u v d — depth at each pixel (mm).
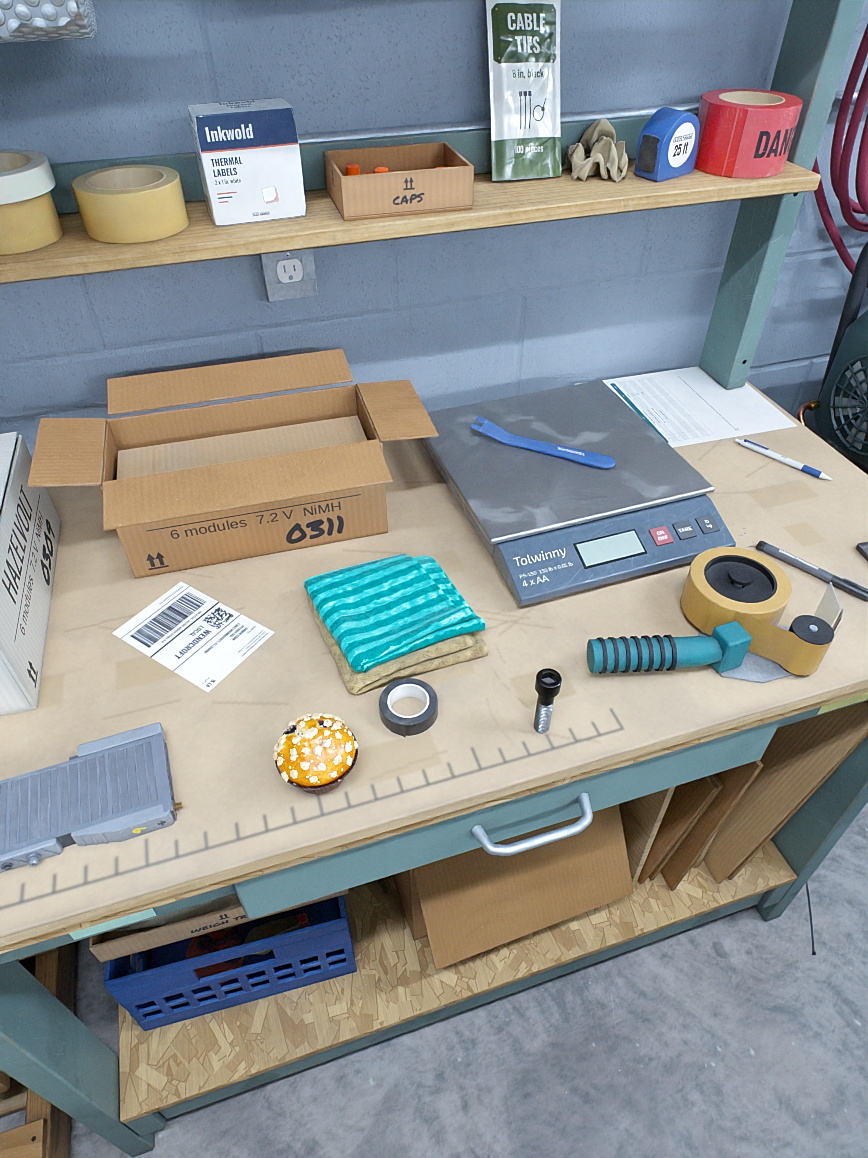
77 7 524
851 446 1192
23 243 749
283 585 891
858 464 1257
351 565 917
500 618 851
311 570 910
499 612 858
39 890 623
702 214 1135
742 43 989
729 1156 1180
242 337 1040
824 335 1375
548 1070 1265
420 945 1222
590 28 921
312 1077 1258
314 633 834
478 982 1181
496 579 898
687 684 781
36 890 623
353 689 761
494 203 868
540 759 715
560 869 1118
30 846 631
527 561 864
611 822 1133
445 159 900
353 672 770
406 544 945
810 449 1102
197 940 1195
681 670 795
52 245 770
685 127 899
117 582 895
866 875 1512
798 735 1143
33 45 770
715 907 1270
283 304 1027
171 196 771
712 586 809
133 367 1019
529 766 709
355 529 942
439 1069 1267
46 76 789
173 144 864
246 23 812
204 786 694
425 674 791
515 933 1108
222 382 951
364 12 839
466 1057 1280
